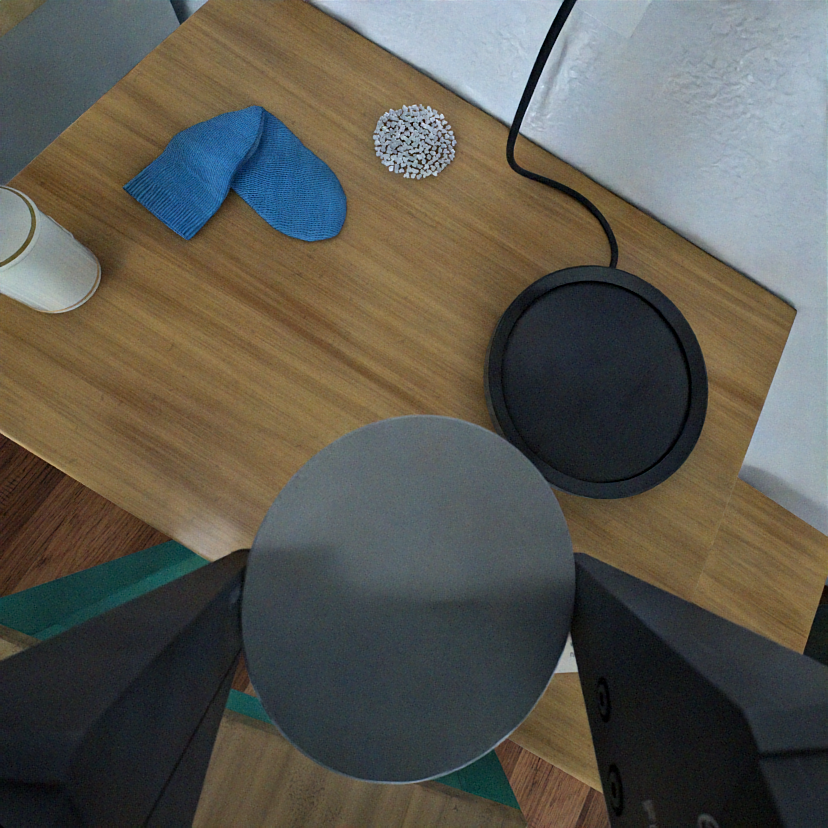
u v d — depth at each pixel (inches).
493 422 17.58
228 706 13.97
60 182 17.14
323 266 18.16
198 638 4.07
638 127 18.18
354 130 19.84
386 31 20.40
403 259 18.82
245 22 20.19
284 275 17.80
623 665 4.65
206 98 19.00
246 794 12.81
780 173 16.82
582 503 17.70
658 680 4.04
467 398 17.91
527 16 16.70
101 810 2.71
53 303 15.35
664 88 16.39
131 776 3.07
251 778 12.92
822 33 12.85
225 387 16.45
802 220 17.92
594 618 5.38
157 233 17.33
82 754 2.52
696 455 18.99
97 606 17.06
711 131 16.83
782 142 15.88
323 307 17.77
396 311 18.25
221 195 17.58
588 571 5.69
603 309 19.17
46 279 14.29
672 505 18.30
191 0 25.24
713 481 18.85
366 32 21.01
